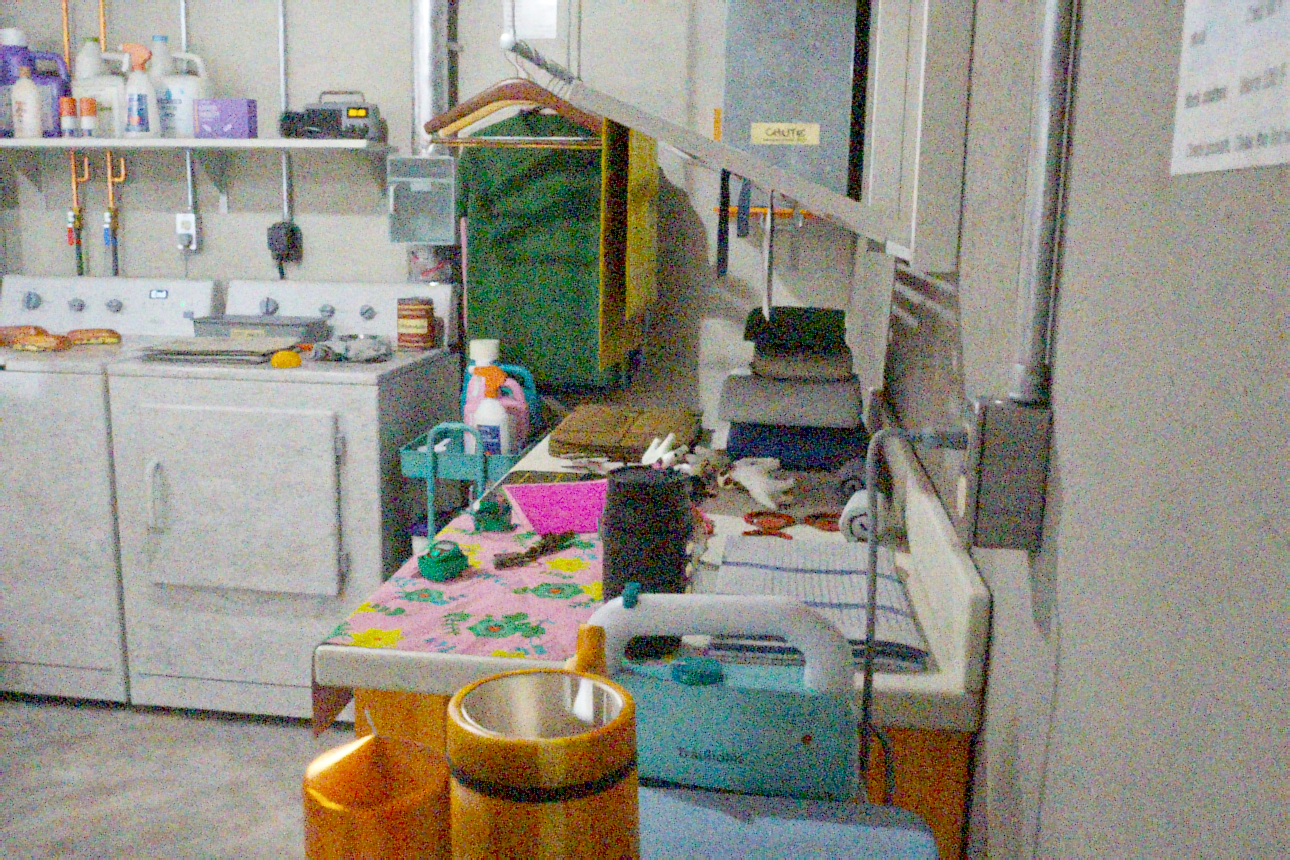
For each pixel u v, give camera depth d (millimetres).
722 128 2867
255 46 3333
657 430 1935
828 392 1808
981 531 798
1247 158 459
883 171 1899
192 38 3352
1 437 2831
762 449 1818
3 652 2945
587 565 1302
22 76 3162
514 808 589
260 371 2706
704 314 3318
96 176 3467
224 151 3403
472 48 3258
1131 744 578
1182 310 533
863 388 2553
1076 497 709
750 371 1894
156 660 2885
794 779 809
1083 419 700
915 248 1239
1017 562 872
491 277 3020
